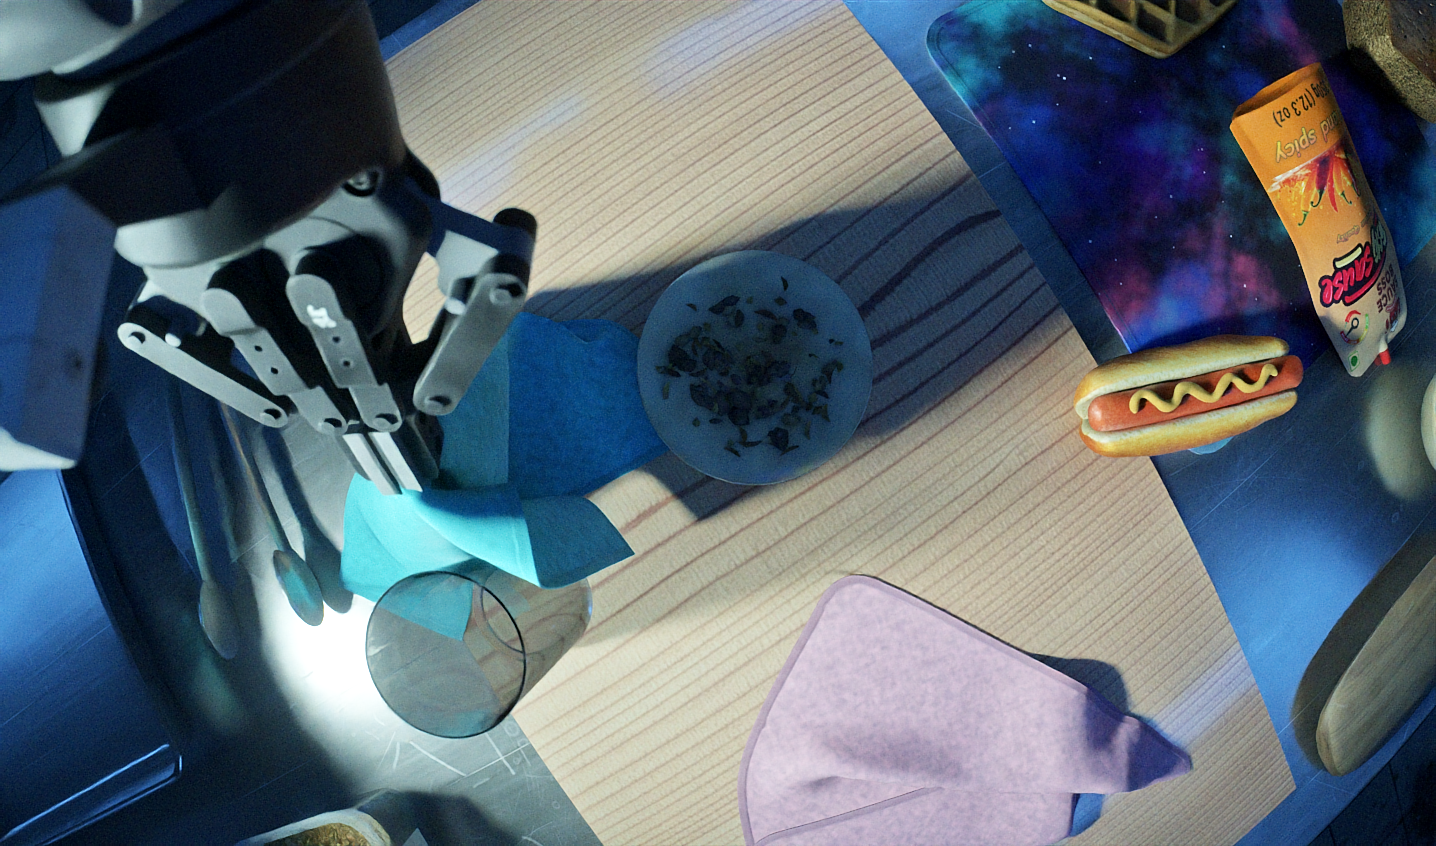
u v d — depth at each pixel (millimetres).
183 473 410
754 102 446
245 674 423
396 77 451
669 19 451
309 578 412
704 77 448
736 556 424
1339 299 410
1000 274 436
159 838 412
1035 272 435
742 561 424
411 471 243
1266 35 450
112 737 418
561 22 452
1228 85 446
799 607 421
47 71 116
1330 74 448
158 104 109
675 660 420
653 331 401
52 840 367
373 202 162
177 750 376
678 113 446
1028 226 441
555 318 436
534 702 418
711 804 412
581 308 436
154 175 110
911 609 419
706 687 418
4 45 81
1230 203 439
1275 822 405
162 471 434
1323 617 417
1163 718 412
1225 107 445
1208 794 406
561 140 445
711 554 424
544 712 418
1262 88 446
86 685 421
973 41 449
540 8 454
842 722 412
